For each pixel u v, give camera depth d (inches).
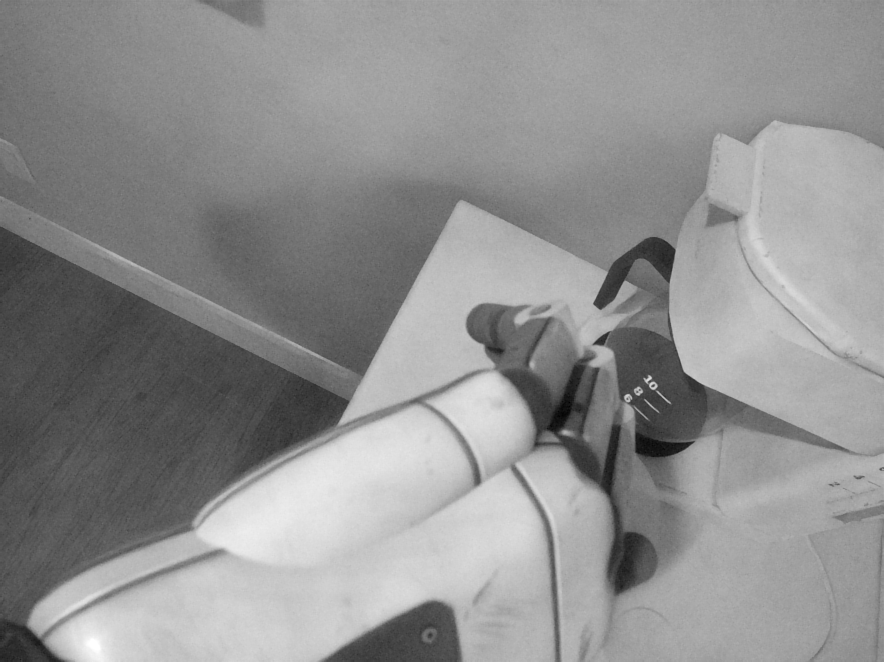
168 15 29.44
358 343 50.51
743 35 20.10
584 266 28.61
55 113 40.48
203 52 30.57
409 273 39.34
